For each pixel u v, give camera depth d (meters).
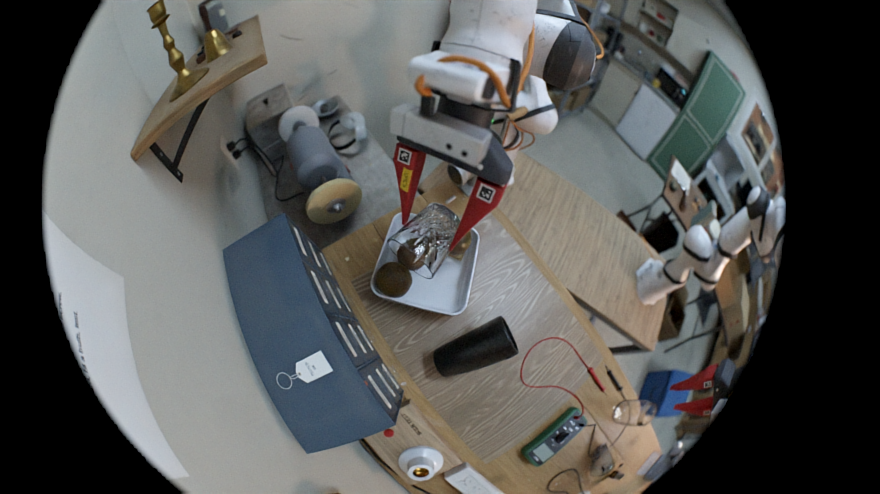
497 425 0.324
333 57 0.934
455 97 0.211
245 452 0.095
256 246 0.343
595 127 2.217
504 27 0.157
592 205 0.807
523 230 0.762
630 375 0.843
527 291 0.492
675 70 1.155
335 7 0.735
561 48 0.187
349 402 0.223
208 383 0.138
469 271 0.484
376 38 0.970
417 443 0.285
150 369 0.068
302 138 0.606
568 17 0.178
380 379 0.347
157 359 0.087
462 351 0.358
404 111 0.198
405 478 0.229
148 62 0.175
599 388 0.325
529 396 0.354
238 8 0.490
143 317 0.099
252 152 0.898
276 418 0.199
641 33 1.323
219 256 0.339
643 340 0.476
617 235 0.727
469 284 0.448
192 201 0.312
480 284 0.509
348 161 0.847
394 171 0.816
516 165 0.917
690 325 0.843
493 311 0.473
